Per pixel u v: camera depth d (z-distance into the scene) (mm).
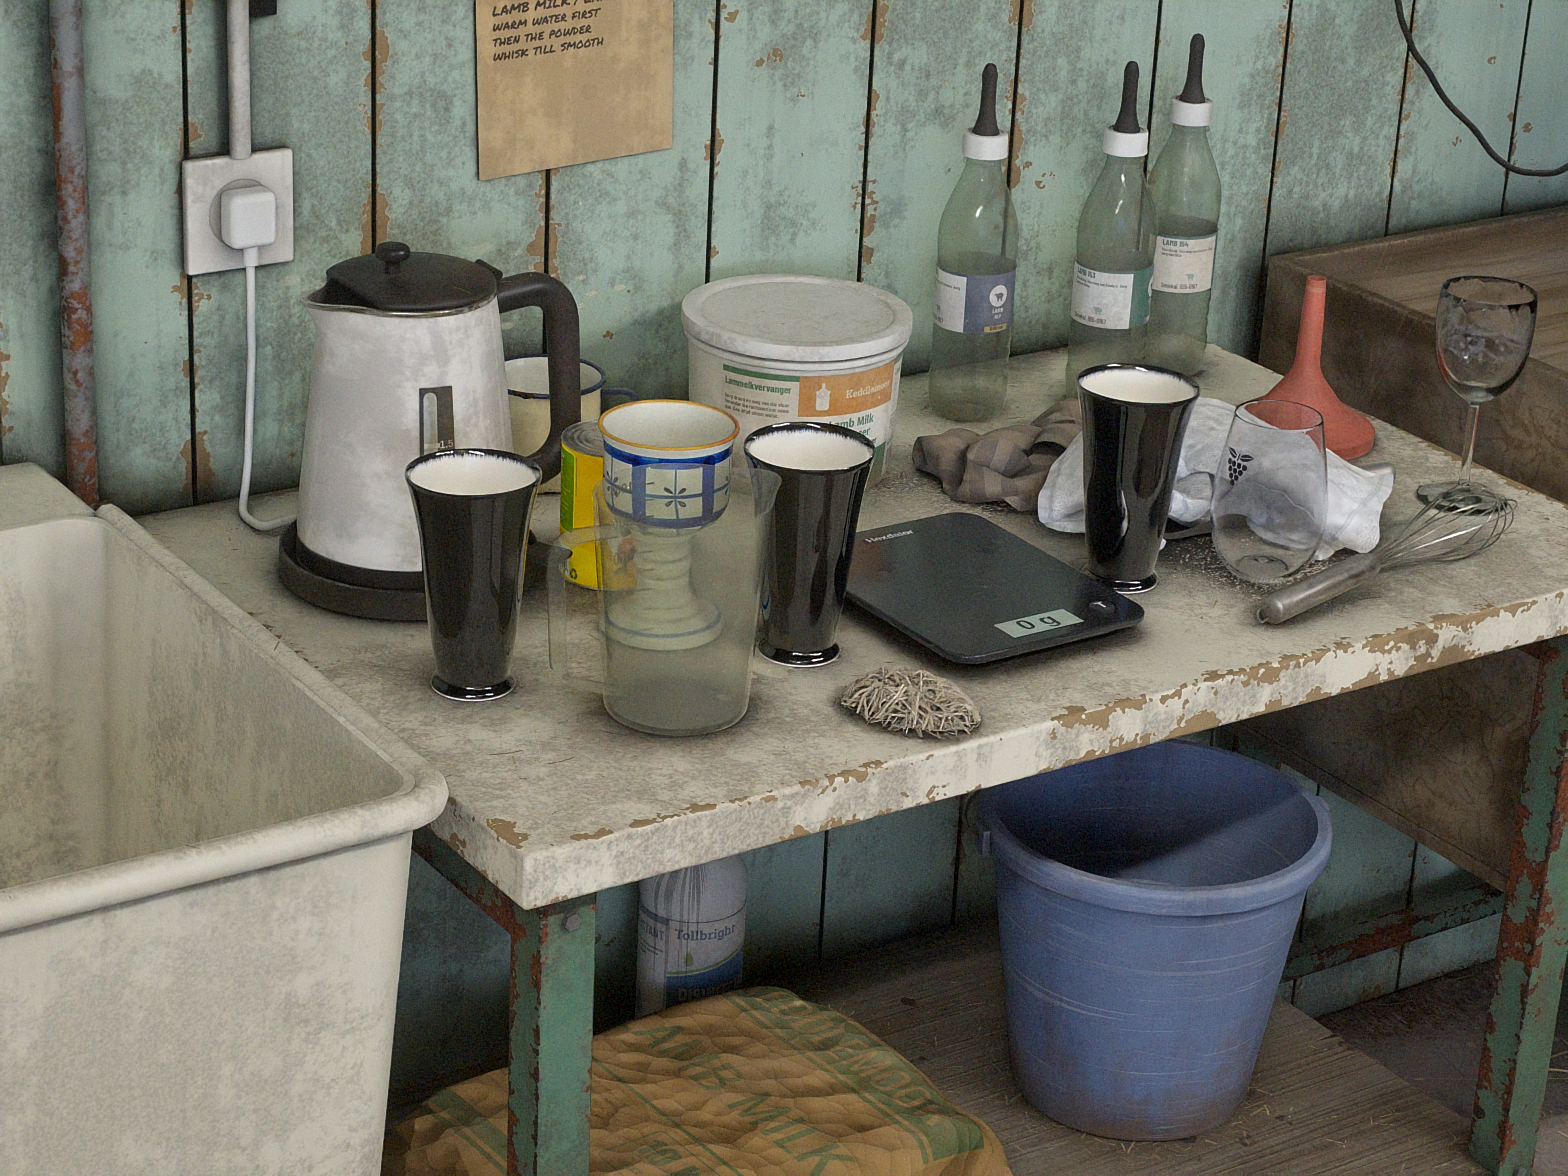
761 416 2510
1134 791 2861
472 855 2053
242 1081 1943
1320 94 2975
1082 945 2654
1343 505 2464
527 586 2357
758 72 2629
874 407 2532
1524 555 2509
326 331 2265
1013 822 2801
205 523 2446
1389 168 3056
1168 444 2359
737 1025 2669
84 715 2330
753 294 2593
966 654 2251
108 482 2436
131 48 2326
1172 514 2462
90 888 1811
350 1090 1992
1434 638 2387
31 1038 1847
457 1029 2804
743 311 2553
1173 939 2630
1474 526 2559
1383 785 2974
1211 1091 2730
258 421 2489
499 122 2511
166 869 1835
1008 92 2777
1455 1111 3304
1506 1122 2699
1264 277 3017
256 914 1899
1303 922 3369
